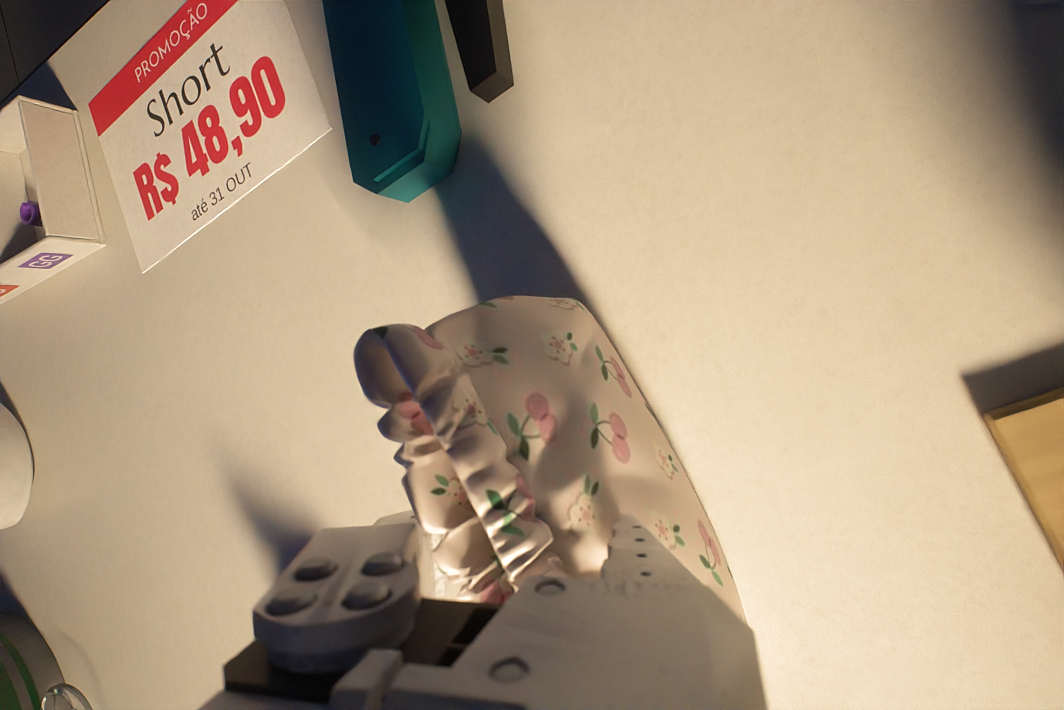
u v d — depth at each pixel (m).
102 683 0.361
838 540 0.188
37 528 0.382
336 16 0.229
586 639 0.073
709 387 0.202
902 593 0.181
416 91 0.215
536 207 0.226
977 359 0.171
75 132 0.338
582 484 0.150
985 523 0.172
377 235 0.258
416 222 0.249
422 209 0.247
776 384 0.194
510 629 0.076
